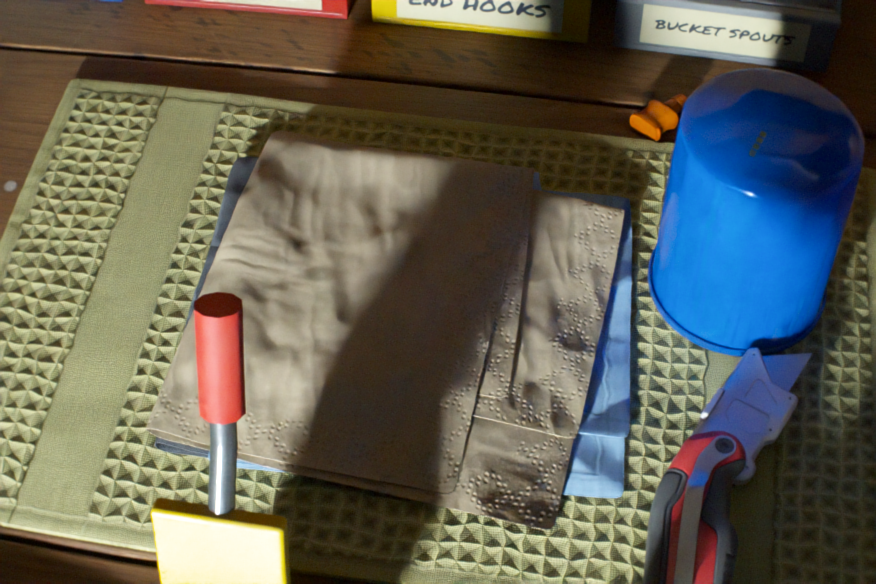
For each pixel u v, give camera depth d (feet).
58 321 1.972
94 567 1.739
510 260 1.999
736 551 1.673
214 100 2.256
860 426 1.854
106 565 1.741
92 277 2.023
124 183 2.141
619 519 1.770
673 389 1.899
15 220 2.095
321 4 2.378
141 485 1.805
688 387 1.901
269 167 2.061
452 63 2.326
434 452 1.807
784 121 1.757
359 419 1.833
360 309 1.934
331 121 2.228
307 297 1.944
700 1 2.225
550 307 1.957
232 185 2.102
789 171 1.706
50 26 2.402
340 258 1.990
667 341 1.948
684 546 1.657
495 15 2.337
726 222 1.750
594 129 2.229
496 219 2.040
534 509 1.771
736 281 1.817
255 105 2.247
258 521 1.440
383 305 1.939
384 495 1.794
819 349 1.937
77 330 1.962
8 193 2.149
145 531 1.761
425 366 1.870
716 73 2.313
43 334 1.957
